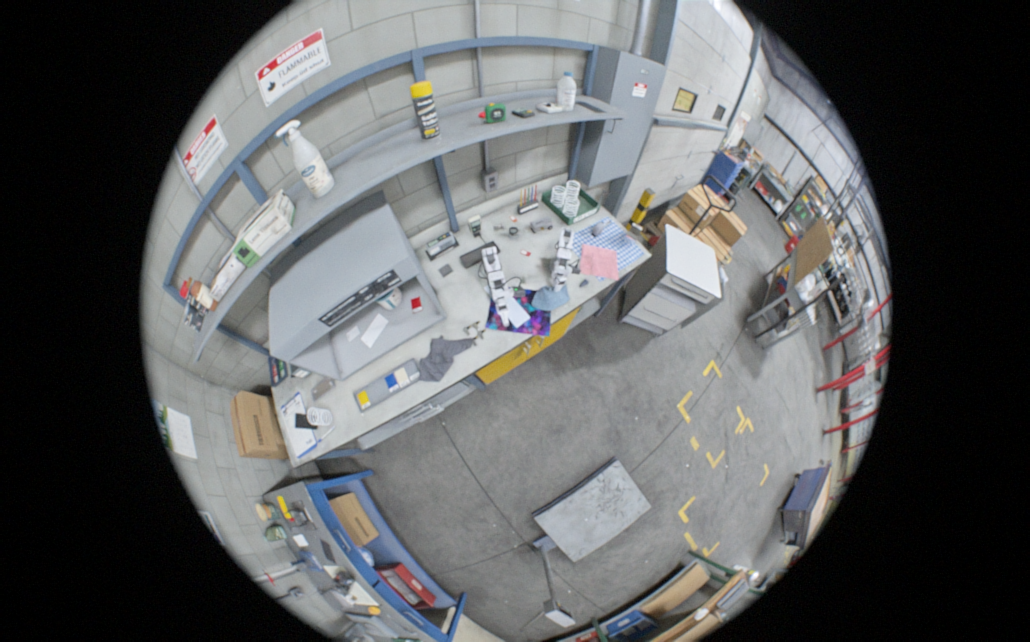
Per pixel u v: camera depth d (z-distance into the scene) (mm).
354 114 501
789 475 960
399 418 1065
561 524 1230
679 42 523
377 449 1510
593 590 915
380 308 1023
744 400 1609
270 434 790
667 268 1202
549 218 1228
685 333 1950
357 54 306
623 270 1156
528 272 1141
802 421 1278
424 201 1035
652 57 692
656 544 1093
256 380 968
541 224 1207
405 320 1000
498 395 1747
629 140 1177
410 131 648
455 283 1113
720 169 2310
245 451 530
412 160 548
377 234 661
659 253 1421
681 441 1526
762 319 2007
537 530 1275
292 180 515
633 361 1851
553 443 1591
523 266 1155
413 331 979
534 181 1340
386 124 616
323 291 575
